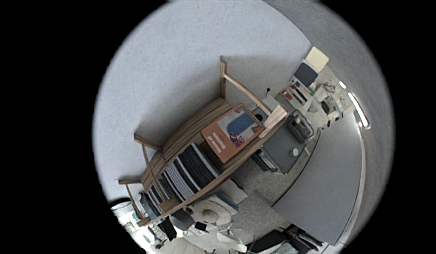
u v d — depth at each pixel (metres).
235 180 1.668
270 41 0.260
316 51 0.356
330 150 0.702
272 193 1.665
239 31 0.146
